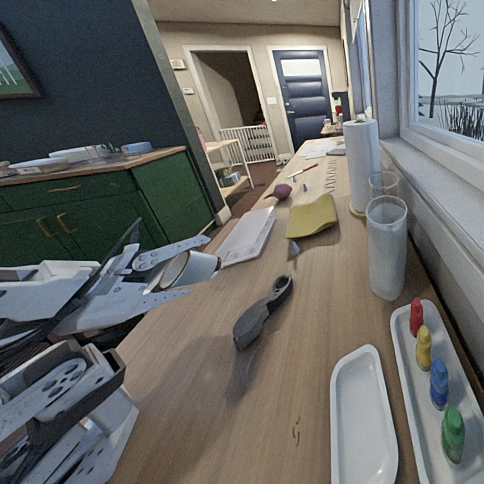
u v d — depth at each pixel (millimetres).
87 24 1136
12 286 137
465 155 391
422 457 164
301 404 209
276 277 362
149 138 1377
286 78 3081
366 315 289
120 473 176
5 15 1039
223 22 2641
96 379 173
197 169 1523
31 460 140
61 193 994
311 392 217
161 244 1208
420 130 621
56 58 1137
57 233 1032
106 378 178
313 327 278
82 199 1027
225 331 281
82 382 166
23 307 141
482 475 155
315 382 224
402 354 239
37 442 145
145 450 187
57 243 1045
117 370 199
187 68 2680
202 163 1561
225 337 274
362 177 489
